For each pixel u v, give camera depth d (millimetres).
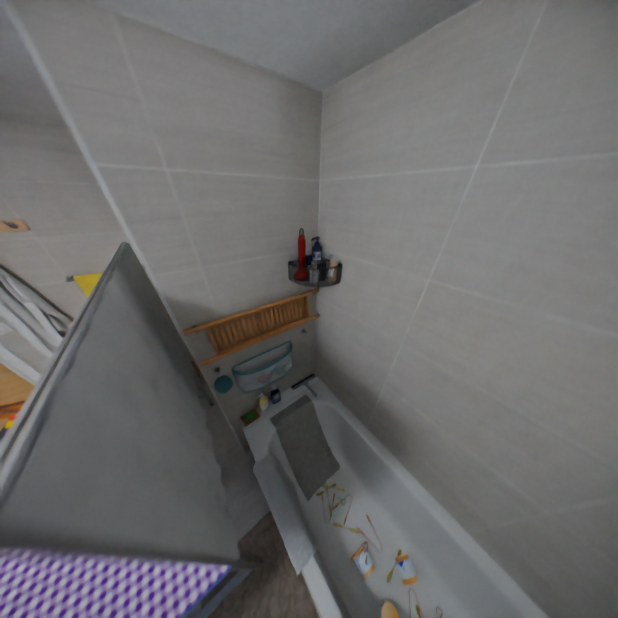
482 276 501
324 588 736
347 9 381
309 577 757
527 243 419
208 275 735
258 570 1079
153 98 463
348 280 906
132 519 265
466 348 594
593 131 319
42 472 179
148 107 465
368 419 1196
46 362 1481
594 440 443
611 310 365
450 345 631
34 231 1166
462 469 764
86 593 610
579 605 593
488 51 373
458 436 726
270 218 777
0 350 1302
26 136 1011
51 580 630
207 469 718
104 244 1370
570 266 385
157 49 434
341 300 1000
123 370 401
